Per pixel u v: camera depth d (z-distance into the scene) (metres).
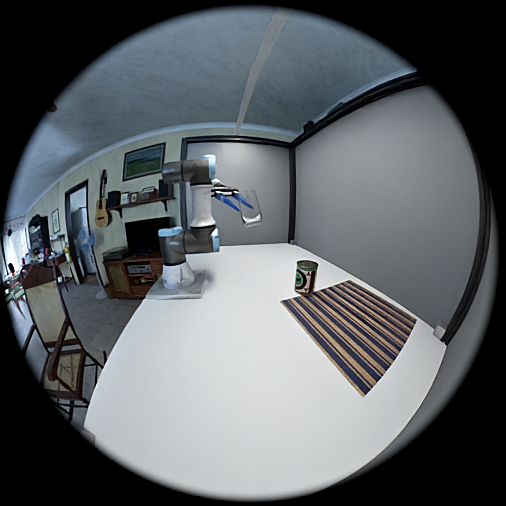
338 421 0.078
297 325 0.317
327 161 0.622
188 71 0.428
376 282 0.424
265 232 1.117
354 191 0.499
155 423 0.070
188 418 0.099
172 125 1.292
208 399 0.141
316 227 0.834
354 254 0.549
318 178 0.736
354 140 0.399
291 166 0.958
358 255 0.525
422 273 0.221
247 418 0.113
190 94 0.767
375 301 0.352
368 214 0.447
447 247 0.125
